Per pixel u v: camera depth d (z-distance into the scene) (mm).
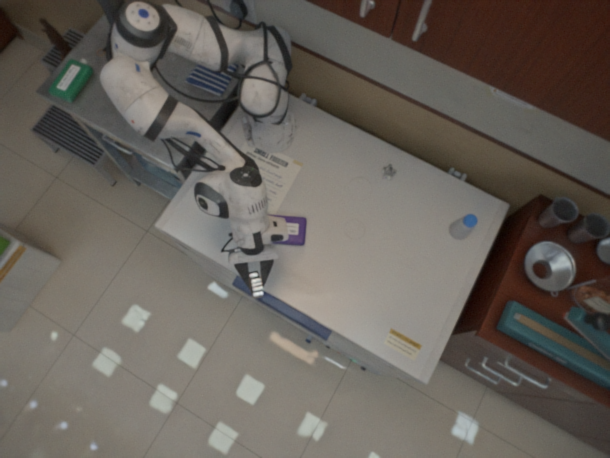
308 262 1346
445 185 1423
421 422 1981
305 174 1434
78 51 1570
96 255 2216
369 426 1977
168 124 969
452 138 1351
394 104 1356
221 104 1504
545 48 614
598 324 925
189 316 2125
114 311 2132
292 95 1626
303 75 1478
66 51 1958
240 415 1991
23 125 2442
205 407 2001
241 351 2076
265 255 1078
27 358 2065
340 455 1941
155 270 2193
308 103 1546
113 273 2188
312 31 1263
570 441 1955
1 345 2082
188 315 2126
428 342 1274
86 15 1948
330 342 1774
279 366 2055
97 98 1510
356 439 1961
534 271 1276
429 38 709
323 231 1376
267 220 1014
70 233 2251
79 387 2026
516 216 1464
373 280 1329
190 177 1430
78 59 1559
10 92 2508
